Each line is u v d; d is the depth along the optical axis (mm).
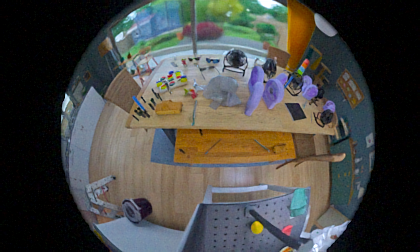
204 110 593
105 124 1261
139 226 535
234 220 348
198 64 792
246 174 1167
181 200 998
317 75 1312
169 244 442
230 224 339
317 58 941
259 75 507
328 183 1062
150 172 1082
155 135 1269
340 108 977
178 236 630
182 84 664
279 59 1057
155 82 686
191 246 101
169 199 984
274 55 1013
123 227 336
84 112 646
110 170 960
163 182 1057
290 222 320
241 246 278
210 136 838
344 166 684
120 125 1285
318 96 665
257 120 592
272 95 547
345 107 786
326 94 1398
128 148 1159
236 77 736
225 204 387
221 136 844
